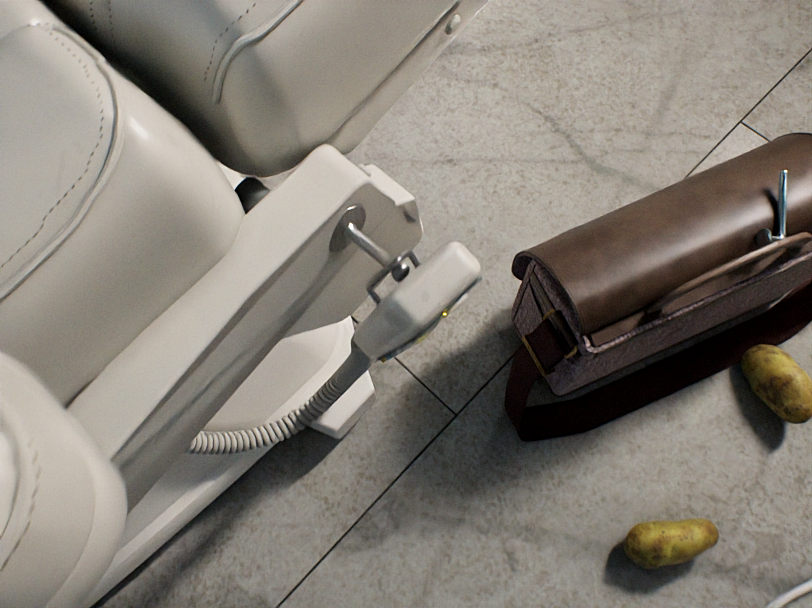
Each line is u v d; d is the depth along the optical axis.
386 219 0.516
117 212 0.350
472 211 1.087
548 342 0.829
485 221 1.081
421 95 1.158
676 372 0.994
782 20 1.178
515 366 0.913
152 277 0.388
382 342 0.474
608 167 1.104
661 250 0.782
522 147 1.121
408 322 0.410
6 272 0.335
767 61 1.155
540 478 0.955
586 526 0.934
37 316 0.348
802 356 0.998
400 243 0.558
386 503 0.950
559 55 1.173
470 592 0.912
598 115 1.134
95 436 0.400
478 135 1.130
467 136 1.130
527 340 0.864
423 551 0.930
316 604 0.914
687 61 1.160
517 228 1.076
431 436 0.977
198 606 0.918
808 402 0.923
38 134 0.339
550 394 0.991
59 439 0.236
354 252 0.505
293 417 0.880
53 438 0.231
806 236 0.777
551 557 0.923
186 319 0.420
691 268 0.780
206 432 0.831
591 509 0.940
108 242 0.354
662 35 1.178
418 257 1.065
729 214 0.793
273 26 0.376
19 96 0.345
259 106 0.403
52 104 0.343
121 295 0.379
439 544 0.932
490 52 1.180
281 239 0.435
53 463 0.217
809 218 0.796
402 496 0.953
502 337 1.020
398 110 1.150
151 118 0.359
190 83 0.406
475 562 0.924
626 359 0.897
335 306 0.544
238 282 0.426
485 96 1.153
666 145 1.113
